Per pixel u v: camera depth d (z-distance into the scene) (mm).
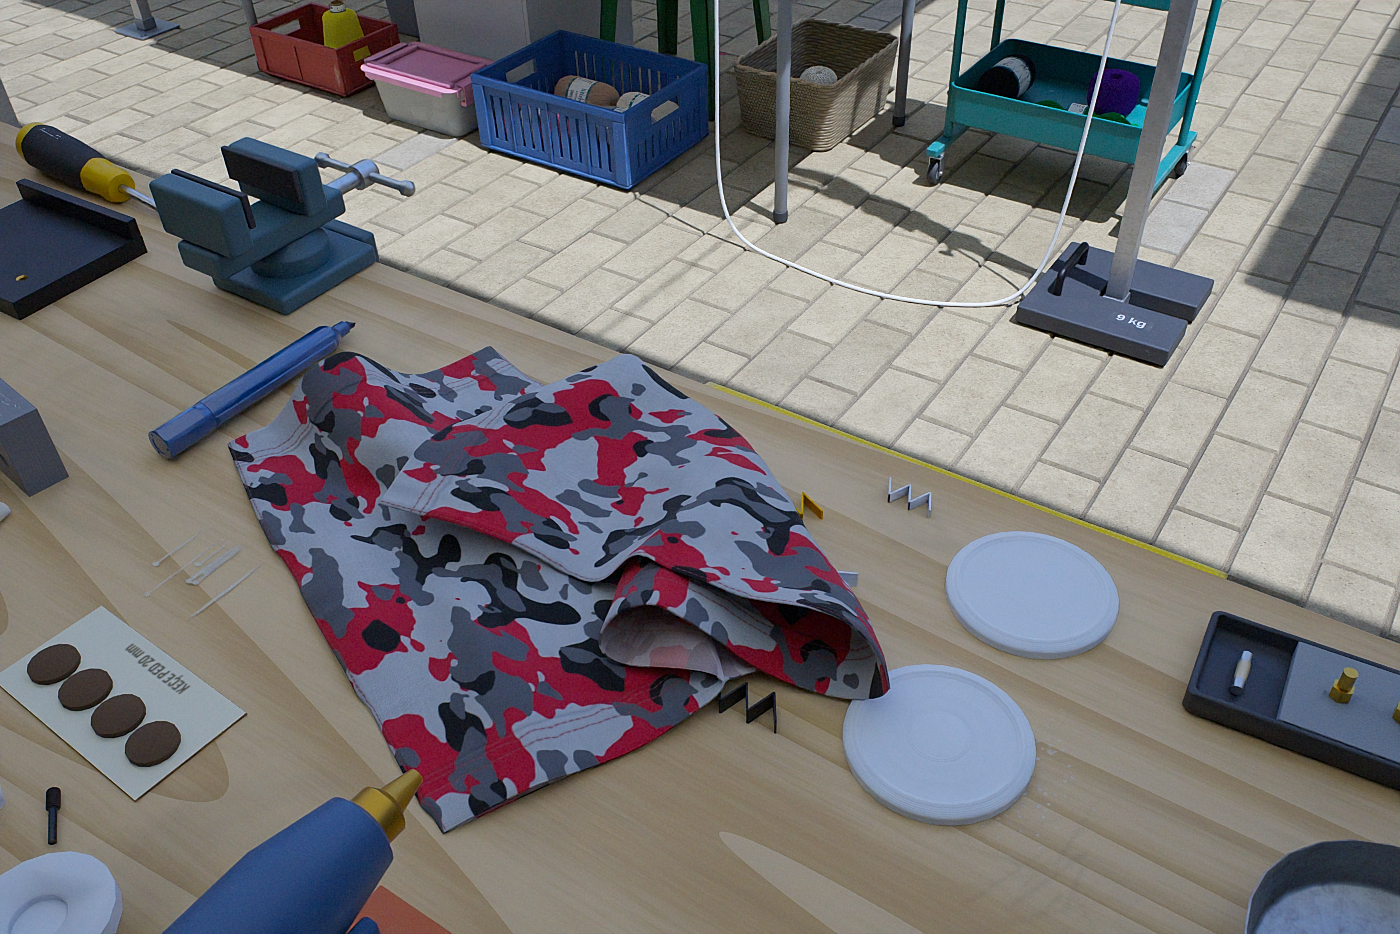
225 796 446
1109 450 1812
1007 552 530
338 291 716
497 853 425
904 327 2076
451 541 541
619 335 2075
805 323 2092
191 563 541
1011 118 2306
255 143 693
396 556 536
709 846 426
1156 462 1789
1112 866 417
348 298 710
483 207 2439
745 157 2588
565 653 490
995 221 2352
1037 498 1734
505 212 2421
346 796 445
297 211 689
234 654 499
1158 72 1820
